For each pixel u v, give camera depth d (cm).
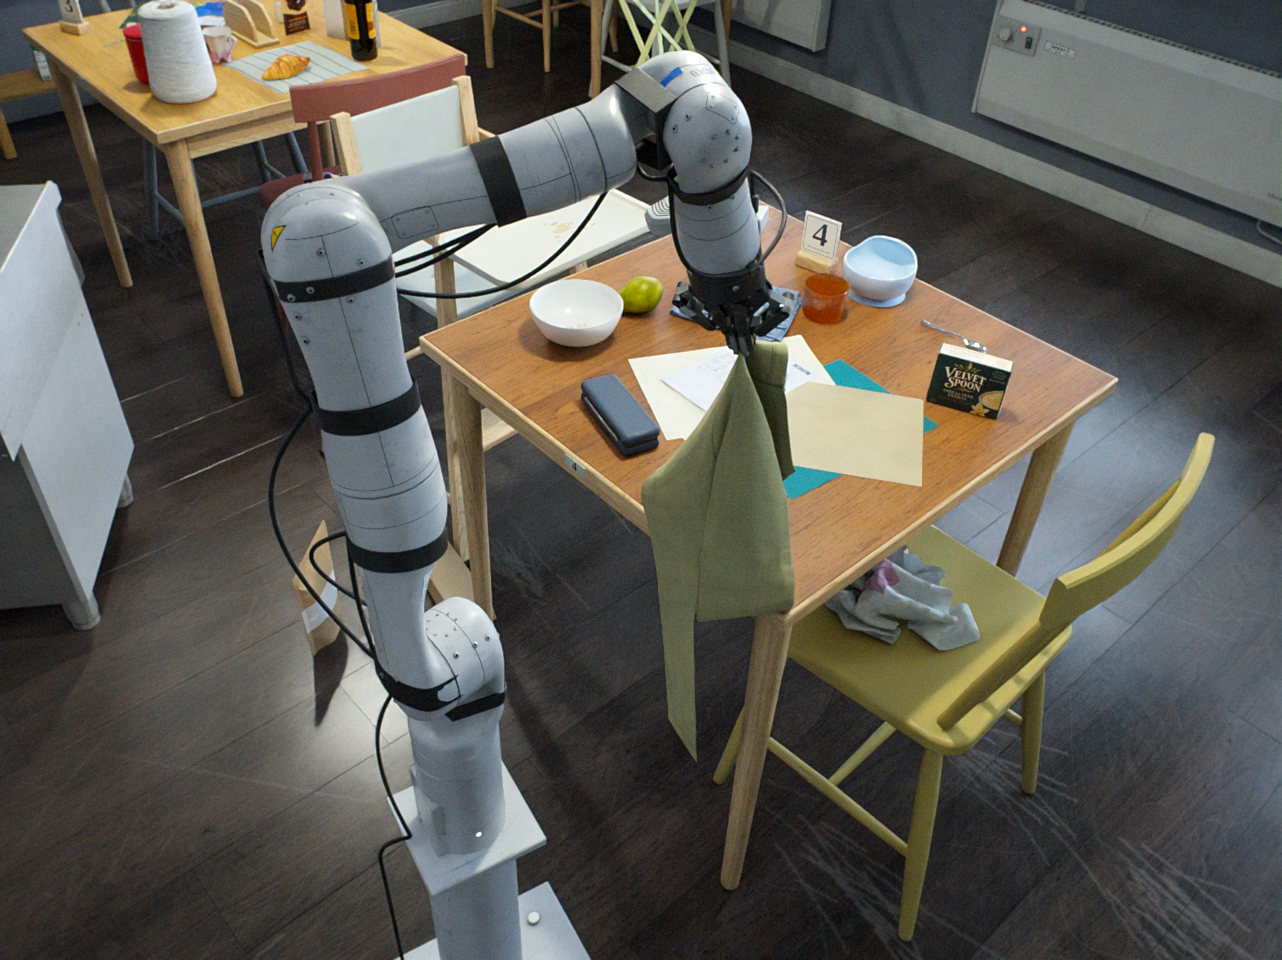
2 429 181.5
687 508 132.7
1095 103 359.6
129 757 199.8
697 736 208.0
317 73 260.3
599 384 161.9
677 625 145.2
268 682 214.0
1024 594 176.8
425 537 93.6
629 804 196.2
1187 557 251.1
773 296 108.3
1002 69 379.1
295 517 250.0
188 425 274.1
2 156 385.4
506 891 130.0
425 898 181.2
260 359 297.2
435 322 314.5
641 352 175.3
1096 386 172.8
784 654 145.0
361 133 217.0
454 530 235.8
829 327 183.1
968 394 164.0
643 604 233.5
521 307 184.3
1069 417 167.5
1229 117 330.6
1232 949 179.8
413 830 123.5
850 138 425.4
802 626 169.7
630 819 193.9
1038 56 367.5
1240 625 235.4
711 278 98.8
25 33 274.5
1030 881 187.7
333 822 191.3
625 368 171.7
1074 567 247.2
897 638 168.6
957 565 181.4
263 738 204.0
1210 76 330.1
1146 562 134.4
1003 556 200.0
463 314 218.0
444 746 109.0
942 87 410.7
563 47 490.4
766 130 428.3
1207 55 333.2
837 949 177.2
